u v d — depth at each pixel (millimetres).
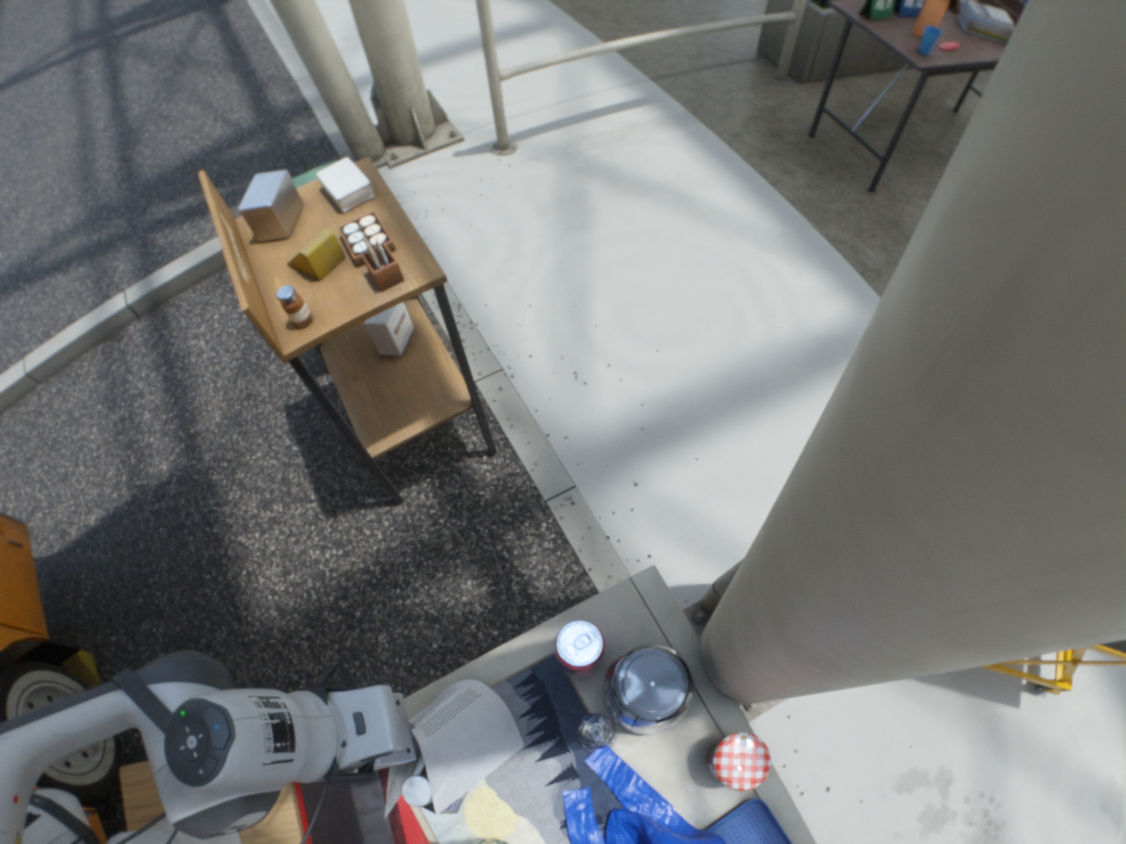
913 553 182
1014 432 110
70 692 1565
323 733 468
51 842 516
